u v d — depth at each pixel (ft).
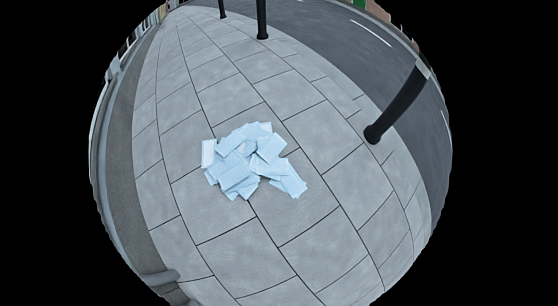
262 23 3.958
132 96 3.570
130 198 2.118
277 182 2.634
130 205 2.003
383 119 2.303
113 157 1.947
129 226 1.605
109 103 1.987
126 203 1.888
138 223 1.966
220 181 2.516
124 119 2.829
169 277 1.486
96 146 1.191
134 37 3.518
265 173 2.569
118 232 1.120
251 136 2.882
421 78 1.037
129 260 0.884
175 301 1.018
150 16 4.507
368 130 2.834
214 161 2.728
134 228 1.735
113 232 0.953
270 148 2.740
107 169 1.583
